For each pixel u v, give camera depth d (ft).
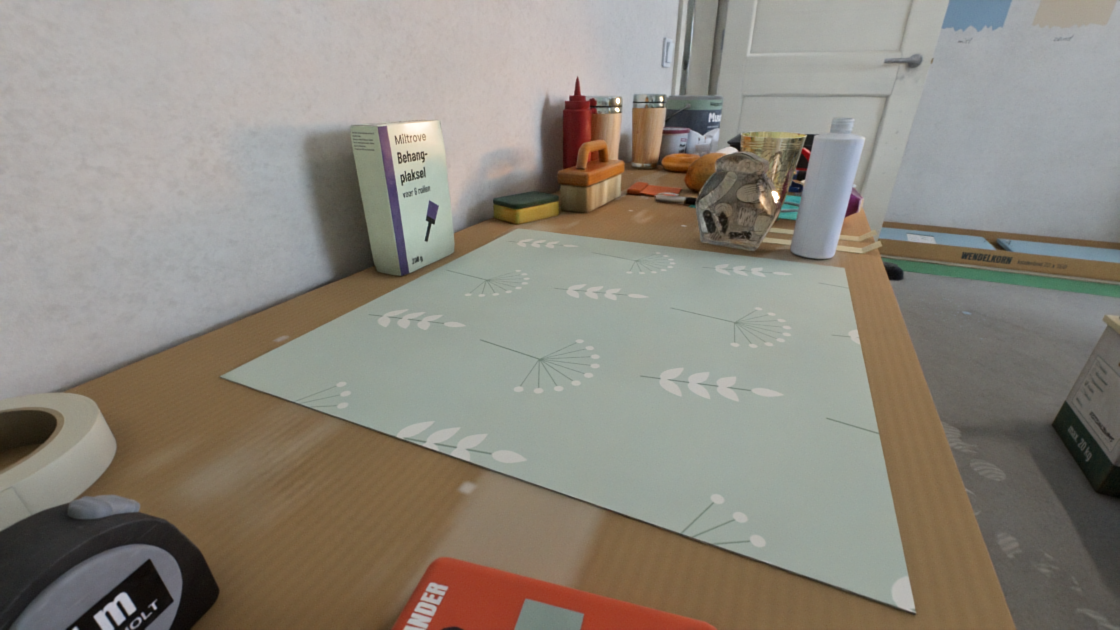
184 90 1.292
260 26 1.434
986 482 4.254
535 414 1.043
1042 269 8.879
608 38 3.724
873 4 6.858
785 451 0.935
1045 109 9.262
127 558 0.533
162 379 1.179
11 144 1.028
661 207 2.831
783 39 7.431
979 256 9.203
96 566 0.503
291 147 1.592
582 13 3.259
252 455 0.934
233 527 0.782
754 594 0.676
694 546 0.747
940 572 0.706
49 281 1.123
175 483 0.869
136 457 0.930
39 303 1.115
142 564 0.548
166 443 0.966
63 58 1.074
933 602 0.665
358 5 1.715
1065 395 5.443
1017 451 4.613
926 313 7.411
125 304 1.265
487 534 0.768
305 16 1.550
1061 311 7.463
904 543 0.751
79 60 1.098
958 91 9.689
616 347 1.309
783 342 1.332
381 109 1.895
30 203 1.071
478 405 1.073
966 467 4.422
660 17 4.753
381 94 1.881
